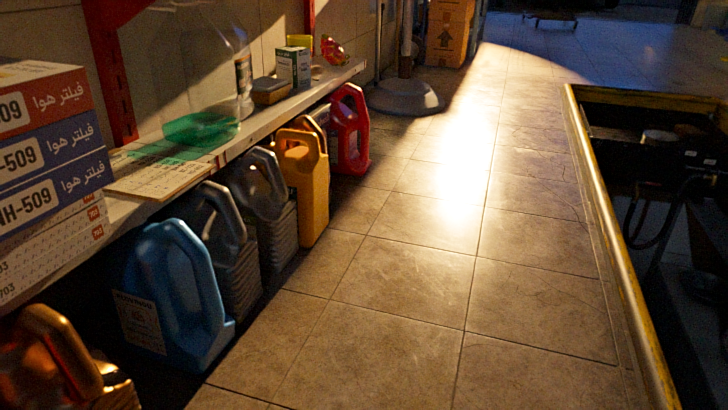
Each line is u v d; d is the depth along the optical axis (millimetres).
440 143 1902
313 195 1140
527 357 901
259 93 1224
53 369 603
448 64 3139
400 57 2265
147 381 824
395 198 1466
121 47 953
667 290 2684
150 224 795
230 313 930
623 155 2151
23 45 761
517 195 1510
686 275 2688
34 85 502
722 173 2061
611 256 1172
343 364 872
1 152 480
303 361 875
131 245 763
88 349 643
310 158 1135
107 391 605
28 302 848
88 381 574
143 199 767
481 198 1484
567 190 1553
